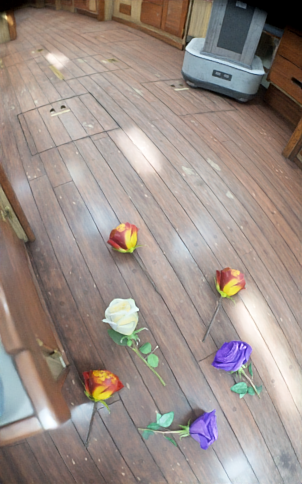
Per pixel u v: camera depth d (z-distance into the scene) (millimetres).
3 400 240
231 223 834
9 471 532
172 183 878
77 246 771
